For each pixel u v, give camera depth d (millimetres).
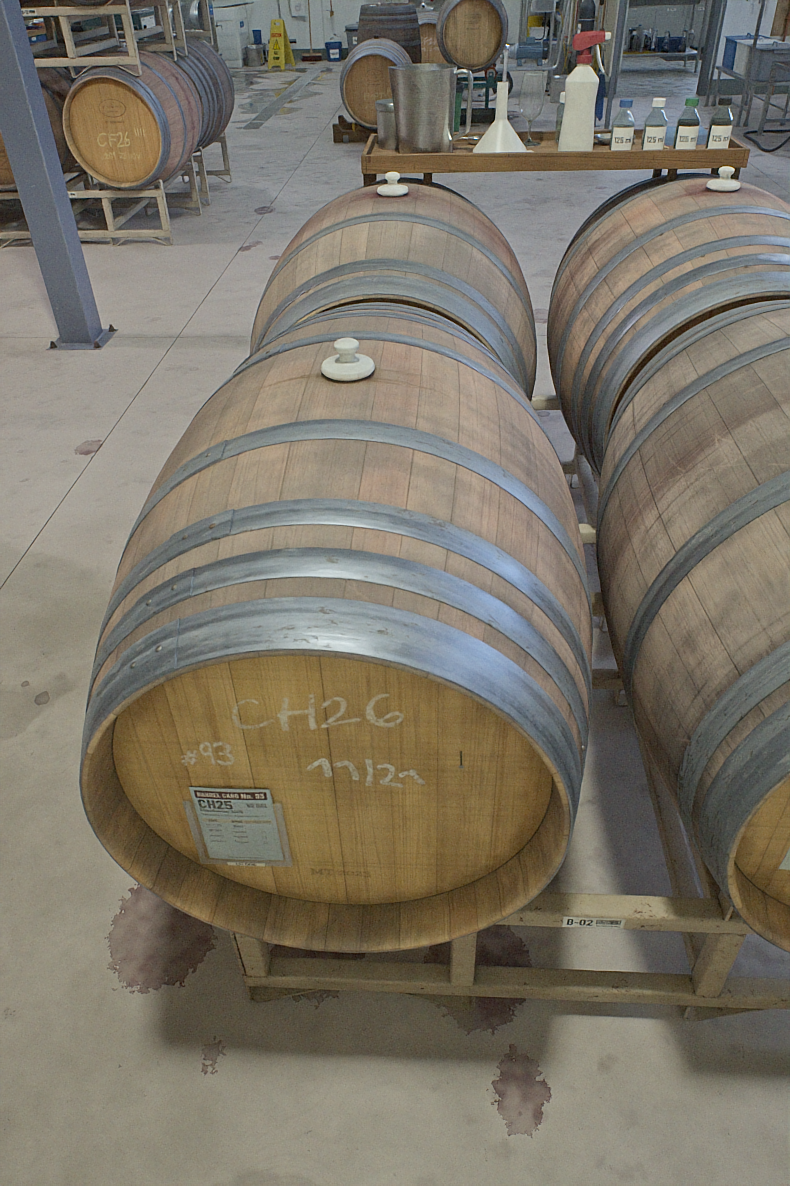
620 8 6710
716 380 1214
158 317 4100
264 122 8661
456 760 939
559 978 1347
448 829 1023
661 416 1272
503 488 991
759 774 864
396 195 1837
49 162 3378
